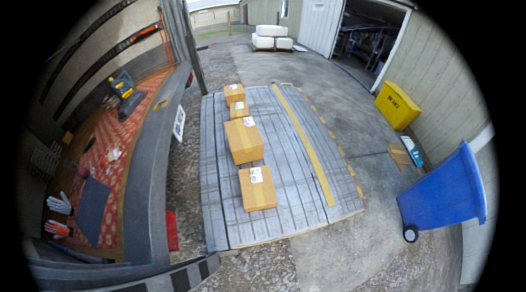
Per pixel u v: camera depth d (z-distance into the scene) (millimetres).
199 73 1122
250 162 1021
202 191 936
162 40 618
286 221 855
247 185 834
